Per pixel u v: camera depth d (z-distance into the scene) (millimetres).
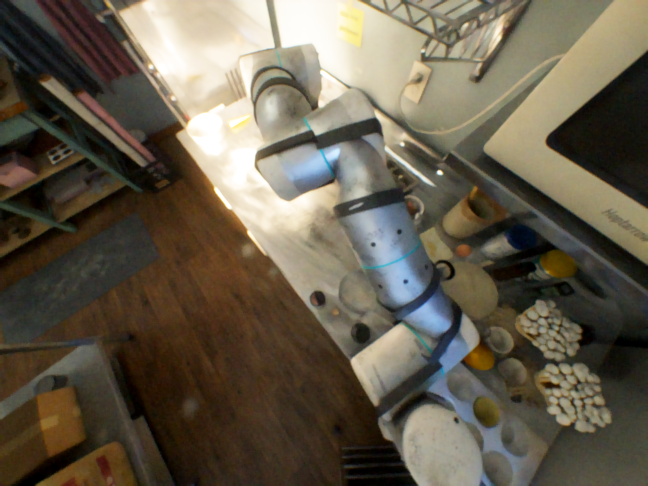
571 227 274
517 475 491
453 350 319
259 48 1038
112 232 1796
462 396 564
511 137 266
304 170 288
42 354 1447
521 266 605
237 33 937
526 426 525
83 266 1684
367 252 294
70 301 1580
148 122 2015
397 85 773
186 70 914
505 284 695
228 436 1260
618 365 637
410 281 289
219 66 983
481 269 715
